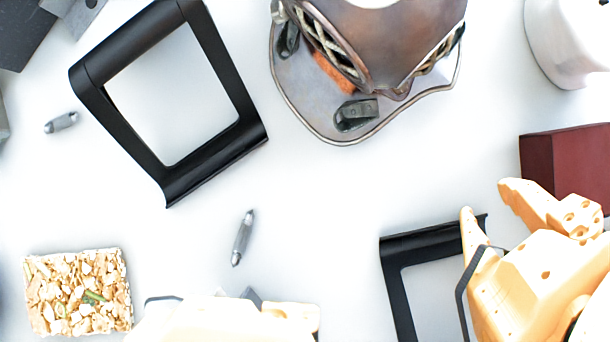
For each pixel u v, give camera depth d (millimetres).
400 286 294
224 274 331
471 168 317
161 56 338
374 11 196
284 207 328
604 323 134
